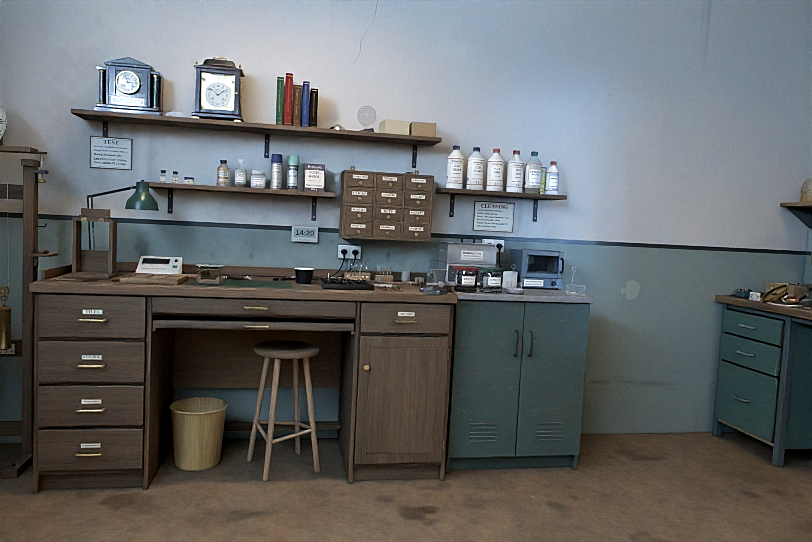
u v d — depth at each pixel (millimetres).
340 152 3432
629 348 3857
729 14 3803
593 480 3130
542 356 3150
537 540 2494
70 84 3153
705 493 3040
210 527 2465
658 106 3764
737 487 3134
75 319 2641
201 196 3314
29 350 2948
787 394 3416
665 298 3875
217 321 2780
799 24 3898
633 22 3691
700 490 3073
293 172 3265
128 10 3175
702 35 3781
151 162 3254
